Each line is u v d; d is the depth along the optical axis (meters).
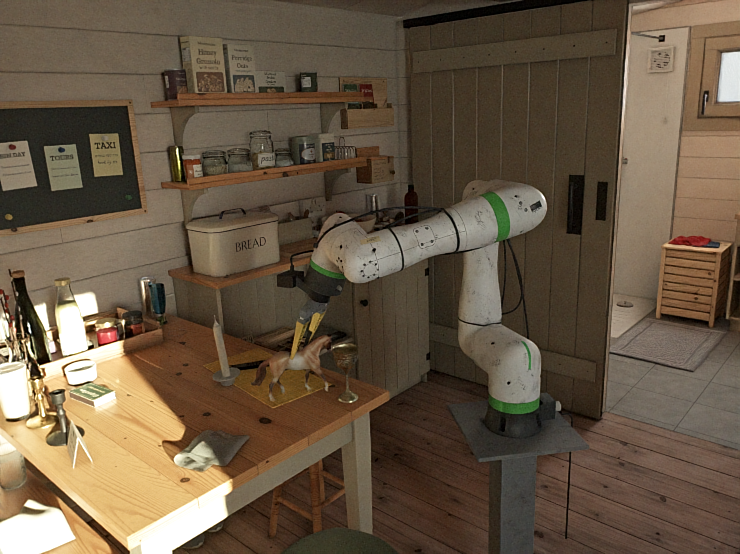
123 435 1.468
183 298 2.428
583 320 2.845
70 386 1.754
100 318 2.203
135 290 2.344
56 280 1.844
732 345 3.728
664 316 4.273
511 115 2.854
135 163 2.257
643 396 3.136
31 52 1.955
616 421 2.904
